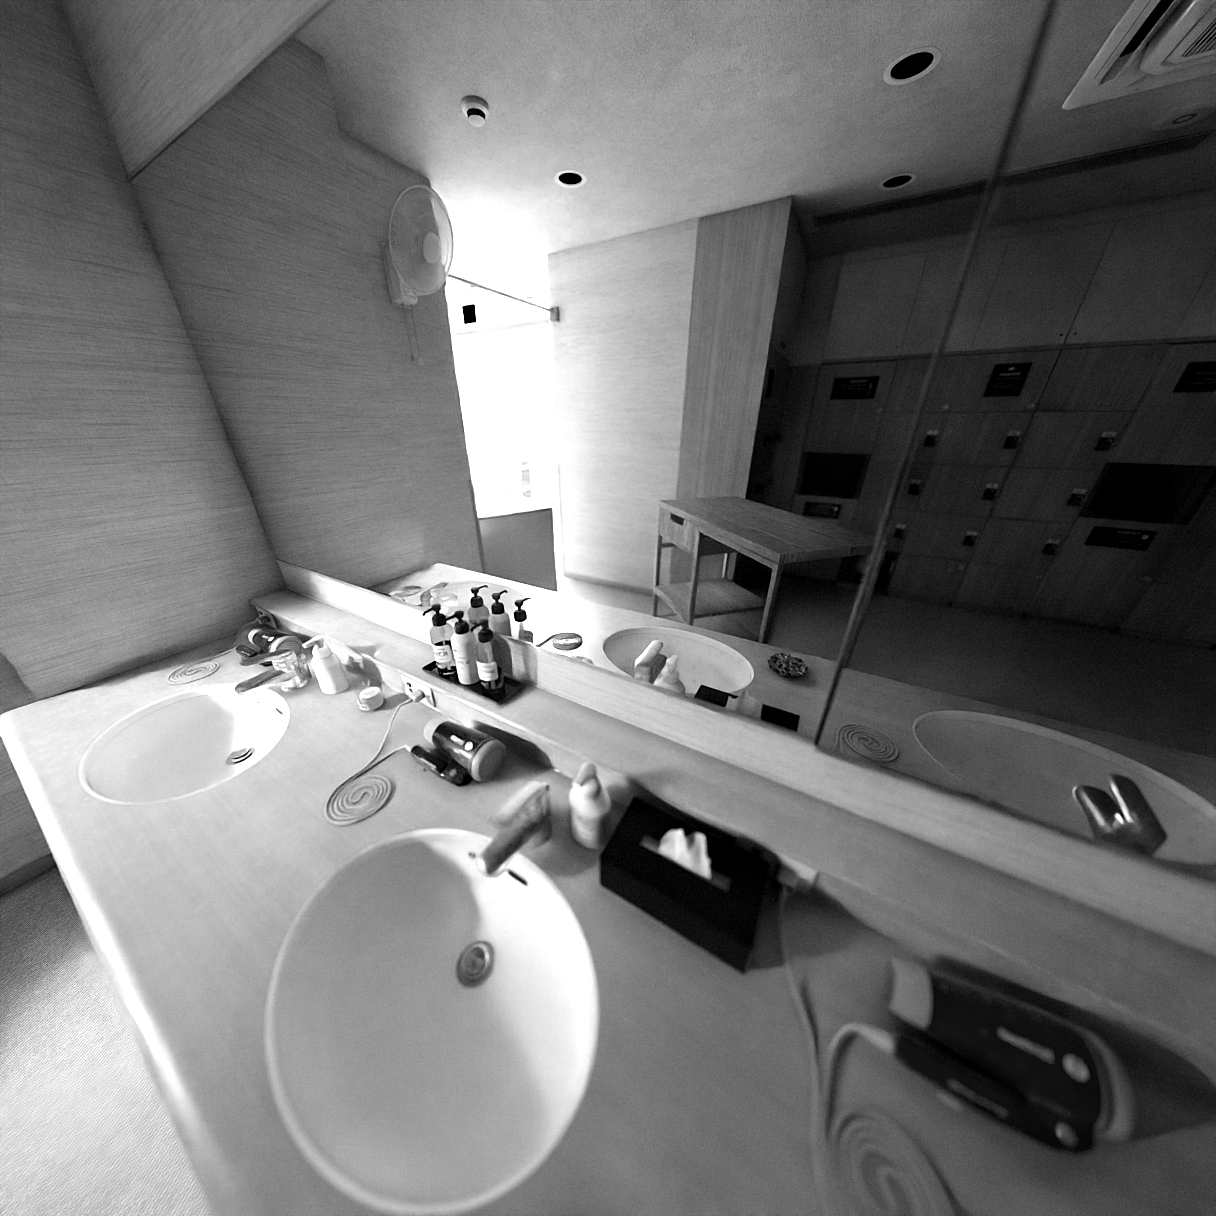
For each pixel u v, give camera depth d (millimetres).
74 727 985
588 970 553
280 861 685
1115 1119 391
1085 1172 401
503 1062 556
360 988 626
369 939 681
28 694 1252
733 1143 418
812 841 606
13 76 862
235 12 672
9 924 1220
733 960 541
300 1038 544
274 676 1073
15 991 1077
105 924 601
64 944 1173
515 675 990
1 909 1258
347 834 729
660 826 662
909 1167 402
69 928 1210
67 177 943
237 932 590
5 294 909
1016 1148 414
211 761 1049
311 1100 495
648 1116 434
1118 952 480
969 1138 420
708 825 687
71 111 929
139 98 880
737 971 548
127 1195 794
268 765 875
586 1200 387
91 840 720
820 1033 492
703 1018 505
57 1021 1023
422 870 756
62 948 1165
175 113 840
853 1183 393
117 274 1034
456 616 890
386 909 718
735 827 631
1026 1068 421
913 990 477
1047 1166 404
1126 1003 438
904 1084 454
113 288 1033
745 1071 464
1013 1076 427
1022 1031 435
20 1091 917
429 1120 509
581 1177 399
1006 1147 415
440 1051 567
